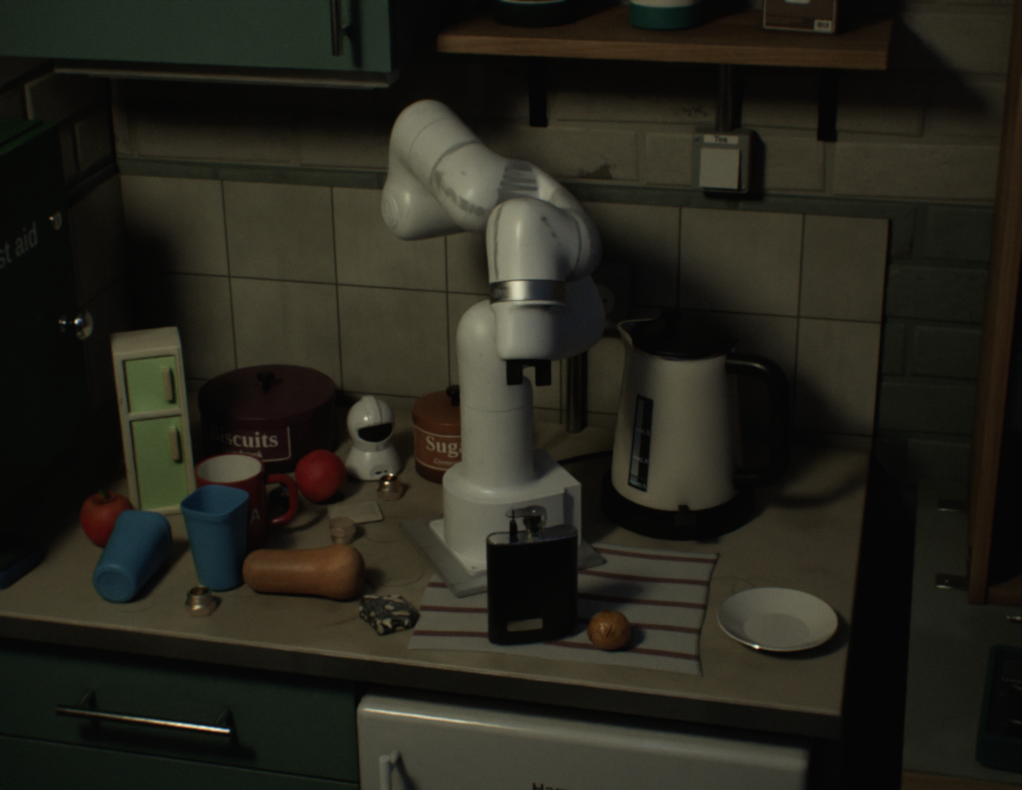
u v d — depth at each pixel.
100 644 1.868
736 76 2.090
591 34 1.935
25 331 1.888
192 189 2.302
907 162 2.078
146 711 1.926
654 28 1.946
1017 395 1.841
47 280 1.927
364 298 2.304
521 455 1.923
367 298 2.303
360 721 1.832
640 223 2.176
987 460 1.861
